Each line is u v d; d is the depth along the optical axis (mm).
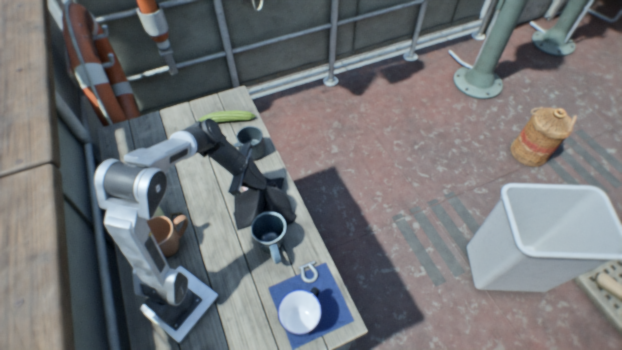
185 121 1248
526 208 1555
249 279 941
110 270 1123
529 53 2685
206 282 936
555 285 1606
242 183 937
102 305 980
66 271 625
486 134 2245
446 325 1620
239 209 1054
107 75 1627
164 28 1648
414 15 2405
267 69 2241
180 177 1119
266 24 2017
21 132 771
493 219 1529
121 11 1650
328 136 2234
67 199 959
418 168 2100
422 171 2088
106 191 602
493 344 1576
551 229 1679
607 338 1591
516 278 1544
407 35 2506
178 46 1893
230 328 874
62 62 1360
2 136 765
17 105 816
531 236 1745
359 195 1997
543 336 1595
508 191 1459
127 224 599
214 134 820
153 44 1831
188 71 2022
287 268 957
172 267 958
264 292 922
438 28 2579
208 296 901
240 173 904
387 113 2343
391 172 2084
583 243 1500
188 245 993
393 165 2112
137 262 683
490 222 1557
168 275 743
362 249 1821
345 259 1791
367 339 1587
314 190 2015
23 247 626
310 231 1017
